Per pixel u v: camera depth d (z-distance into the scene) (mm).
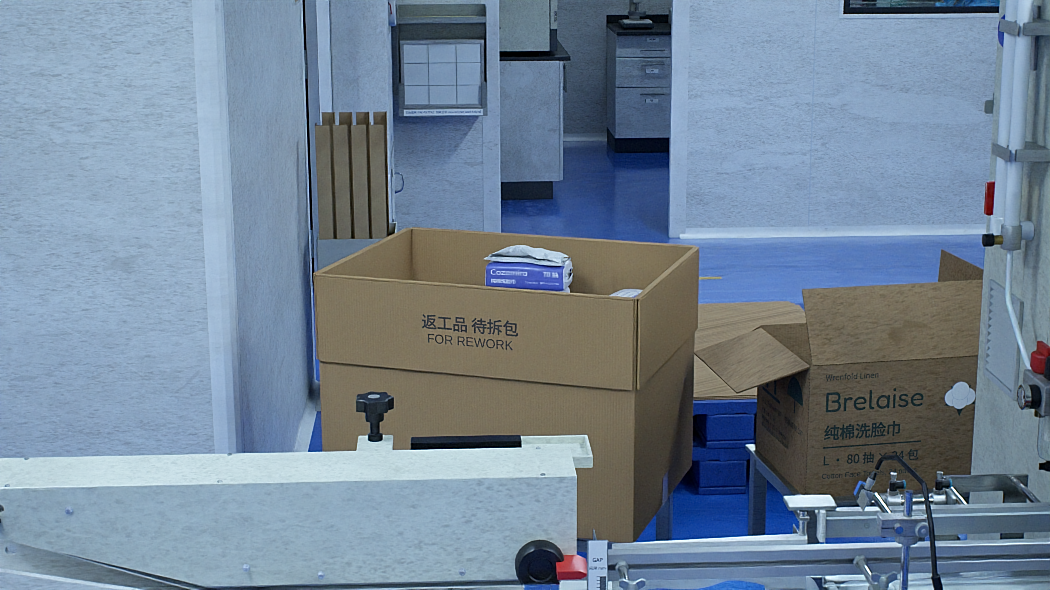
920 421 3777
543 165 10005
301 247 5937
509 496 2252
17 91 3869
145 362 4037
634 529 3640
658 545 2399
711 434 5155
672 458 3929
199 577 2258
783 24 8714
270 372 4817
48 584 2243
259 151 4626
